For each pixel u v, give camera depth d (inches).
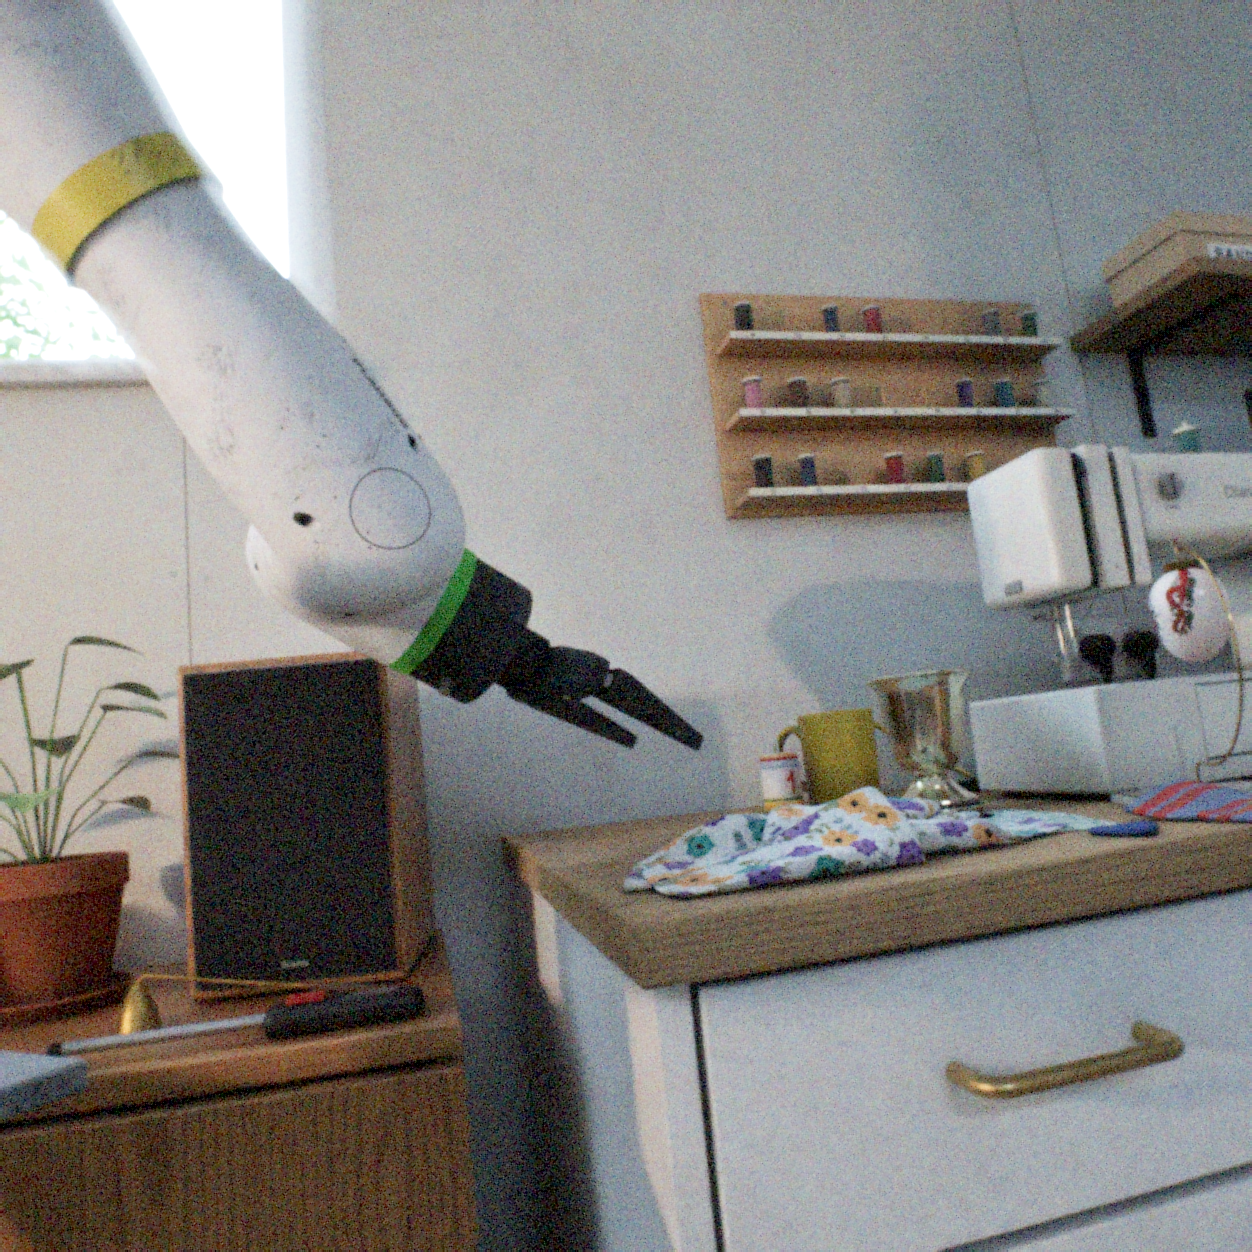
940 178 51.75
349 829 28.89
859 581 46.53
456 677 25.67
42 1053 23.86
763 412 43.88
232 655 39.26
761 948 16.19
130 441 39.67
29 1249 20.28
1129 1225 17.69
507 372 44.06
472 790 40.64
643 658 43.35
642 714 26.46
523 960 37.41
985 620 47.84
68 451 39.02
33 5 16.02
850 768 36.91
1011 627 48.13
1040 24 55.49
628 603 43.61
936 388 48.85
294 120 47.35
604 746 42.28
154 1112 21.50
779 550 45.80
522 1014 39.62
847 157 50.52
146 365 18.46
